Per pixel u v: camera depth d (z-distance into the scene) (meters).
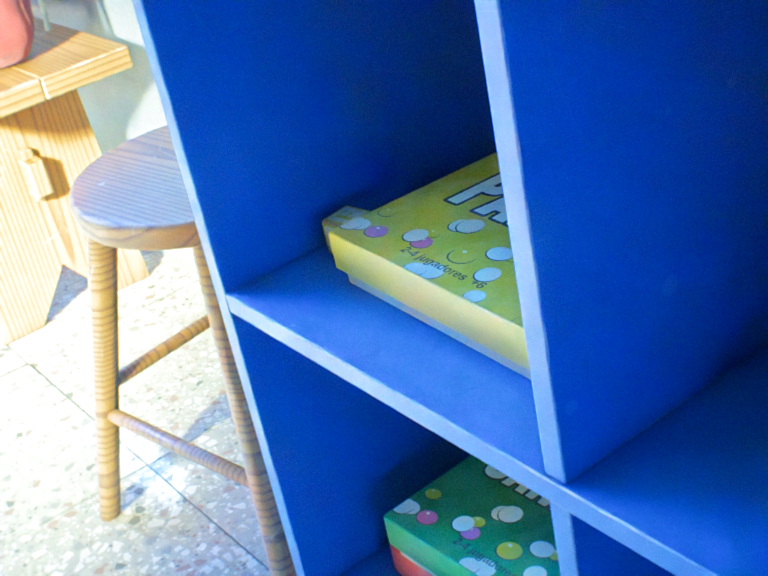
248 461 1.276
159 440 1.399
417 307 0.947
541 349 0.718
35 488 1.631
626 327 0.753
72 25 2.072
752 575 0.670
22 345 1.987
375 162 1.125
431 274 0.924
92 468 1.649
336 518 1.226
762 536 0.694
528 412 0.836
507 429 0.823
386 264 0.959
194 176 1.012
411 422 1.252
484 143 1.201
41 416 1.787
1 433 1.765
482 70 1.172
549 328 0.710
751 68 0.755
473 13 1.145
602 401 0.760
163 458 1.641
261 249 1.075
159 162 1.348
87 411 1.778
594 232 0.709
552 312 0.707
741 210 0.791
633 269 0.741
